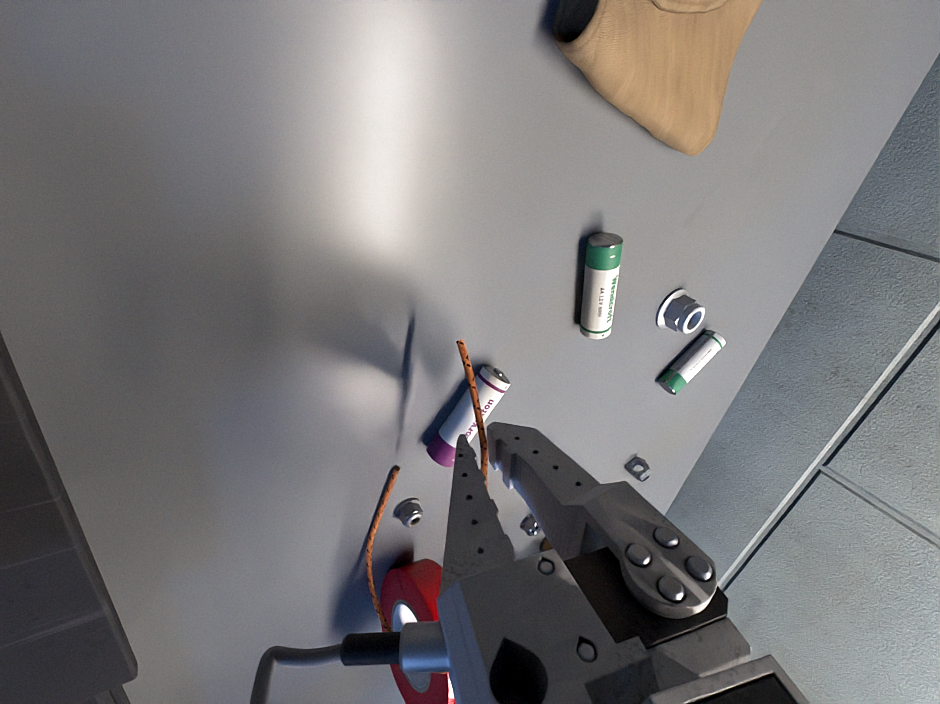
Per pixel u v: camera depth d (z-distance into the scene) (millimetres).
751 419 470
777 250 294
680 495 550
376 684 315
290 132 112
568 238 185
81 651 130
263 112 107
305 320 141
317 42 106
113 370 119
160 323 119
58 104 89
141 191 103
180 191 107
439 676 199
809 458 430
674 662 97
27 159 90
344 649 108
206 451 147
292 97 109
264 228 121
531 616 101
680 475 440
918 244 351
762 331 355
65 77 87
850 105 248
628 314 239
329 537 203
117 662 139
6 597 109
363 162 125
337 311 145
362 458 188
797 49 199
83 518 136
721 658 98
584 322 209
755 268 290
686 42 151
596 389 262
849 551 411
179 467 145
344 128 118
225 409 143
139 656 179
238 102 104
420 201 141
